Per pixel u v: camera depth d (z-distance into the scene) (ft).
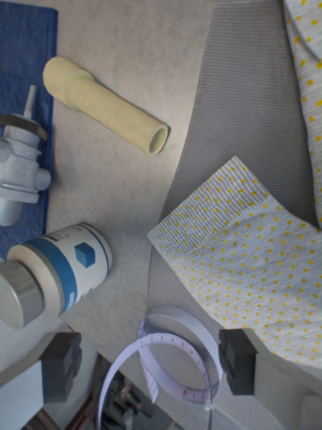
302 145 0.344
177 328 0.589
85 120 0.551
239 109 0.371
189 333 0.573
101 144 0.547
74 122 0.571
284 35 0.317
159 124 0.392
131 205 0.554
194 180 0.447
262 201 0.385
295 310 0.411
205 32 0.370
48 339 0.265
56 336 0.271
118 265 0.641
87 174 0.600
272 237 0.396
